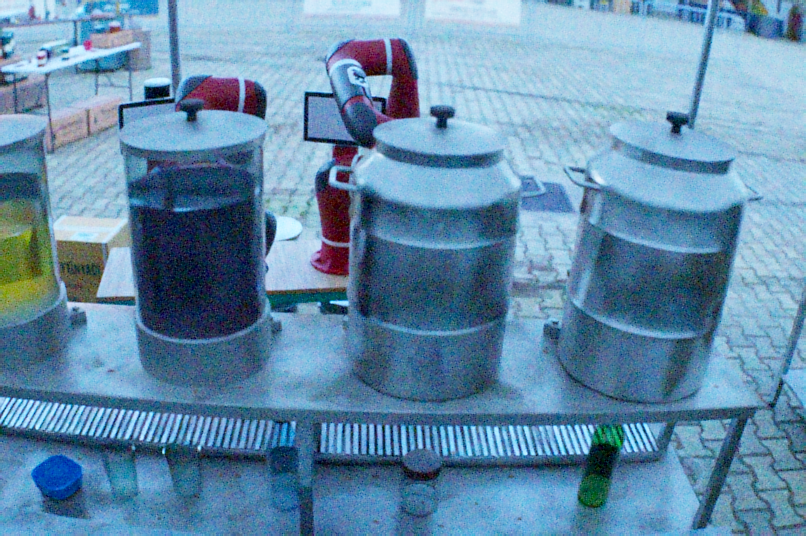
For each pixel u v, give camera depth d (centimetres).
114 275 229.4
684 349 118.0
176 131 109.5
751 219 540.1
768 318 388.9
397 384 121.0
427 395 120.8
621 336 119.1
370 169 114.1
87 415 157.6
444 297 113.6
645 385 120.6
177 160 105.5
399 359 119.0
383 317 117.6
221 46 1155.4
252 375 126.0
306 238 460.6
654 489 148.0
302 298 229.7
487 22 1314.3
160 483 143.7
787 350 297.9
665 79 1114.3
